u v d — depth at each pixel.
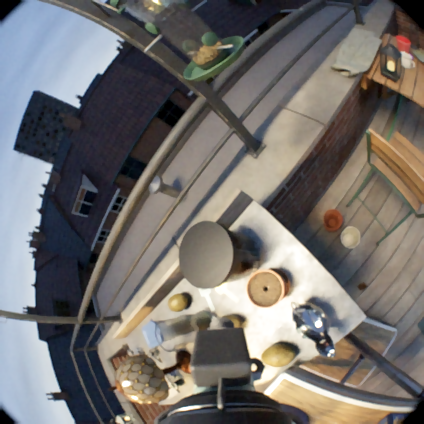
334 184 1.109
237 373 0.062
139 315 0.708
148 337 0.514
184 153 2.341
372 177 0.907
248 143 0.651
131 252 2.637
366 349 0.368
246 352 0.071
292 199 0.846
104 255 0.624
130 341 0.814
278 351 0.335
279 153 0.640
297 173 0.699
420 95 0.213
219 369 0.063
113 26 0.184
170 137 0.485
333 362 0.664
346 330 0.287
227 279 0.365
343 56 0.462
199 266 0.401
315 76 0.572
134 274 2.460
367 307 0.744
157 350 0.665
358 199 0.967
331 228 0.914
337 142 0.750
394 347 0.458
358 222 0.943
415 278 0.534
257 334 0.436
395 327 0.527
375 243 0.827
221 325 0.144
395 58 0.193
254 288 0.409
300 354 0.338
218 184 0.799
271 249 0.486
